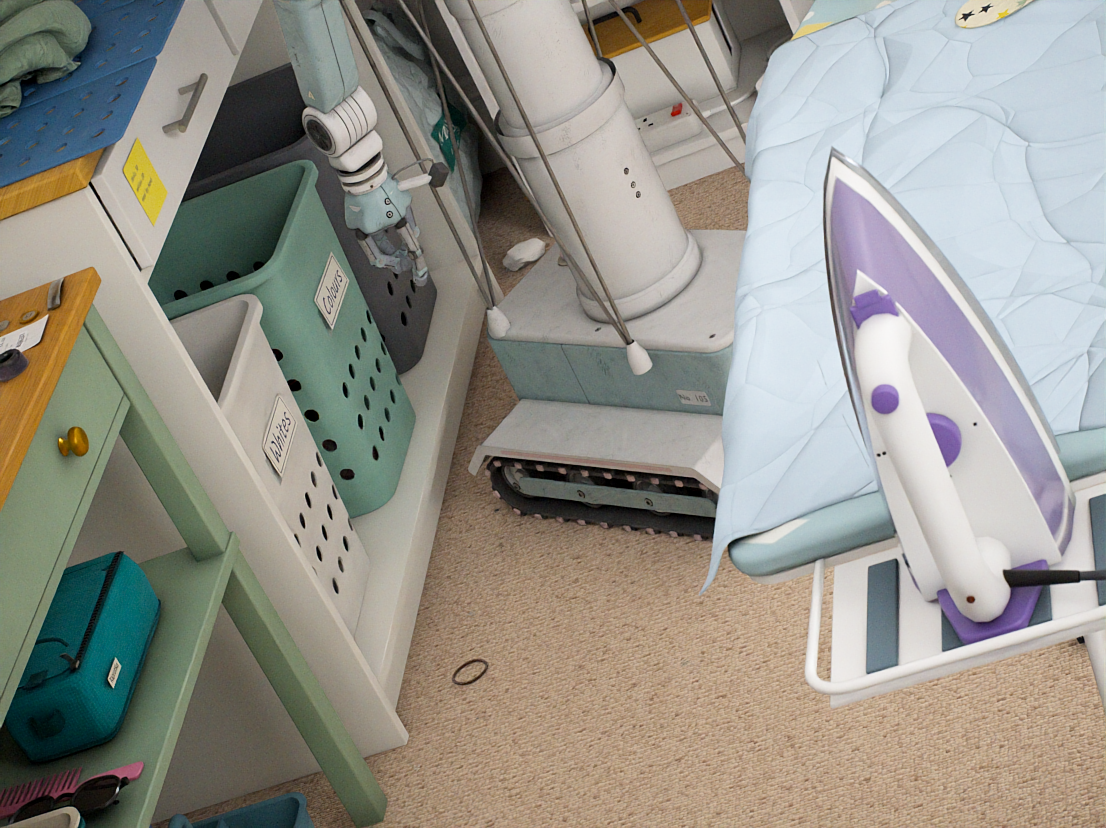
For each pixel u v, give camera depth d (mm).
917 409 1697
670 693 3410
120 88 3288
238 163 4289
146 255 3245
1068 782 2979
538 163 3569
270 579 3454
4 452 2853
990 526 1807
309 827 3375
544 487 3807
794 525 1947
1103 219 2081
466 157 4584
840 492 1951
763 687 3338
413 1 4677
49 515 2921
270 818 3412
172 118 3416
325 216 3888
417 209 4344
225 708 3572
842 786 3134
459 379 4221
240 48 3677
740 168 3593
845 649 1853
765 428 2047
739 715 3316
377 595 3709
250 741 3597
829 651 3337
